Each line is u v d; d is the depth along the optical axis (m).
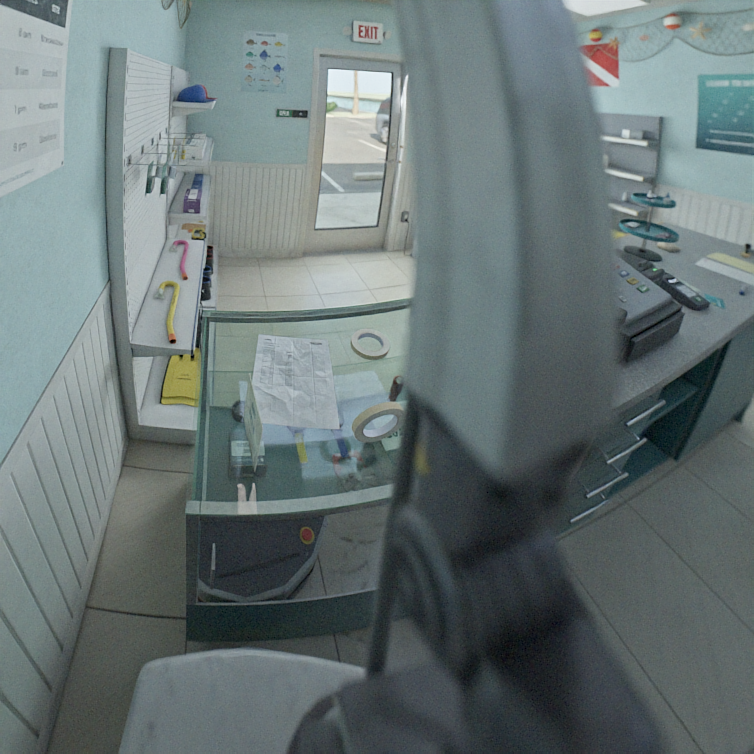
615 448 0.320
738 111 0.870
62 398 0.498
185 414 0.981
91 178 0.817
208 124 2.793
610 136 1.749
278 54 2.813
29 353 0.425
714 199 0.946
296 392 0.538
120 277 0.914
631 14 1.667
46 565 0.261
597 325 0.063
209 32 2.810
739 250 0.522
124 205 0.933
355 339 0.692
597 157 0.085
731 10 0.906
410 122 0.160
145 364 1.138
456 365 0.086
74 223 0.696
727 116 0.932
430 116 0.141
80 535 0.395
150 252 1.351
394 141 2.894
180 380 1.159
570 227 0.076
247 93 2.804
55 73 0.609
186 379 1.168
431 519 0.062
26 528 0.258
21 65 0.485
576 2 1.740
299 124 2.806
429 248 0.126
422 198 0.139
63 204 0.645
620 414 0.307
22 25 0.479
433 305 0.112
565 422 0.051
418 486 0.077
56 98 0.618
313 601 0.261
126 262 0.933
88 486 0.500
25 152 0.501
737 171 0.842
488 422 0.061
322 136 2.883
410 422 0.125
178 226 2.404
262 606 0.259
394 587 0.077
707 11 1.056
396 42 2.837
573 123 0.089
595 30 1.996
